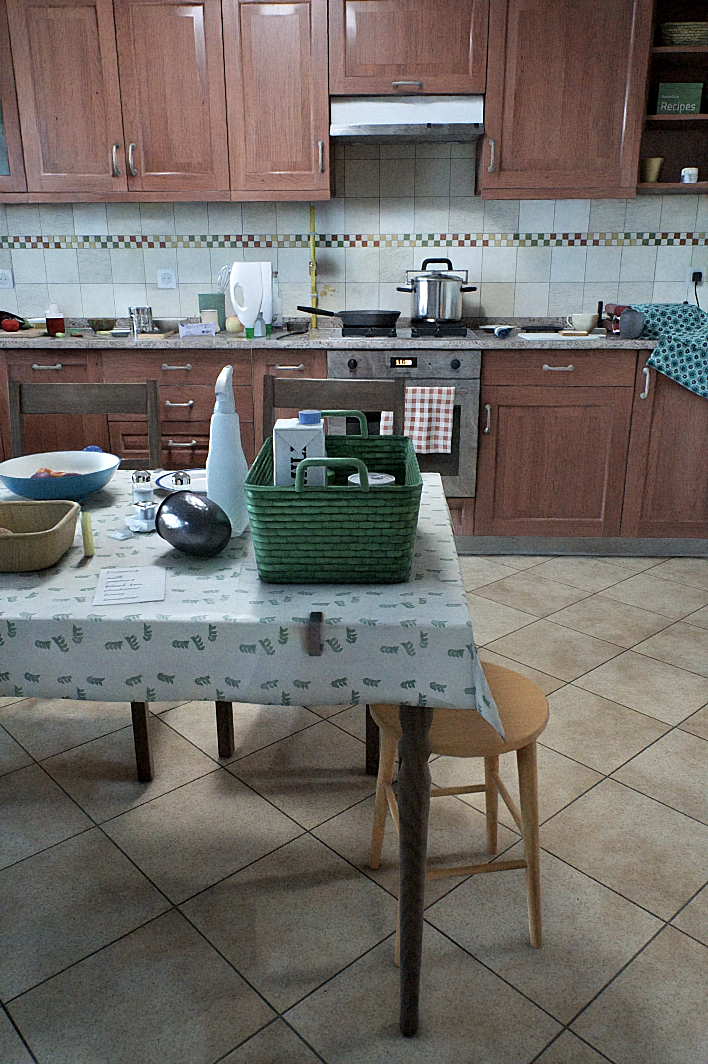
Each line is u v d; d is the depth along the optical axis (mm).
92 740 2185
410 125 3218
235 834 1822
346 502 1138
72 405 2155
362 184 3595
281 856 1754
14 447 2163
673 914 1595
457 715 1429
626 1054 1315
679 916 1590
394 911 1605
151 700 1106
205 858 1750
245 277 3208
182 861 1741
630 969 1472
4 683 1115
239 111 3237
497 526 3448
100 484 1583
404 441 1453
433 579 1210
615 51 3112
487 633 2799
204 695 1106
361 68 3174
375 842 1692
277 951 1513
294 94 3210
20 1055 1318
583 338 3205
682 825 1846
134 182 3335
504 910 1607
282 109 3228
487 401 3289
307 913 1601
